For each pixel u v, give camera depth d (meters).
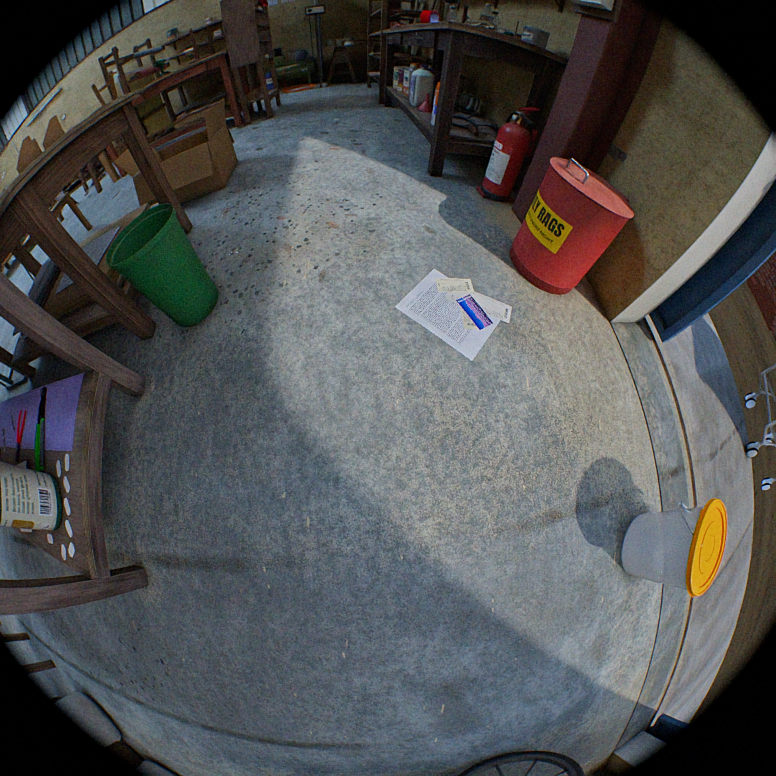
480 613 0.498
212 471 0.611
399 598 0.518
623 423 0.683
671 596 0.417
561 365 0.750
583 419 0.687
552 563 0.540
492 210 1.021
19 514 0.170
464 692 0.395
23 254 0.463
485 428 0.675
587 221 0.549
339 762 0.244
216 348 0.740
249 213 0.986
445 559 0.556
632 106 0.319
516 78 0.744
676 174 0.325
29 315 0.234
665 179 0.376
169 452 0.619
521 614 0.489
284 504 0.594
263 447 0.642
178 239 0.535
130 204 1.165
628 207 0.502
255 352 0.737
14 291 0.176
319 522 0.583
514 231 0.972
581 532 0.566
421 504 0.605
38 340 0.283
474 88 1.121
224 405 0.677
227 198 1.049
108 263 0.439
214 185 1.062
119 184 1.405
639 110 0.305
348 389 0.705
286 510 0.589
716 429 0.667
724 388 0.753
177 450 0.623
